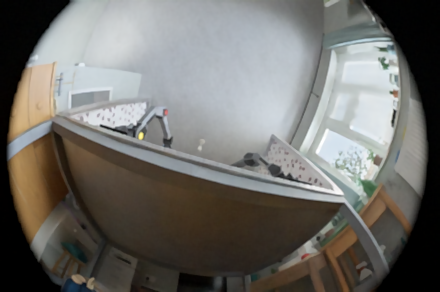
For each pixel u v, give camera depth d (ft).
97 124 1.787
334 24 2.009
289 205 0.994
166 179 0.857
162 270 3.534
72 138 0.704
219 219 1.289
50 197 0.691
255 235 1.488
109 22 2.658
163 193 1.128
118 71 3.083
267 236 1.527
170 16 3.325
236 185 0.883
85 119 1.405
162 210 1.249
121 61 4.154
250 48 4.204
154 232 1.519
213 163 1.011
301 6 2.485
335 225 2.059
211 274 2.435
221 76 4.823
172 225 1.381
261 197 0.930
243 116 5.579
